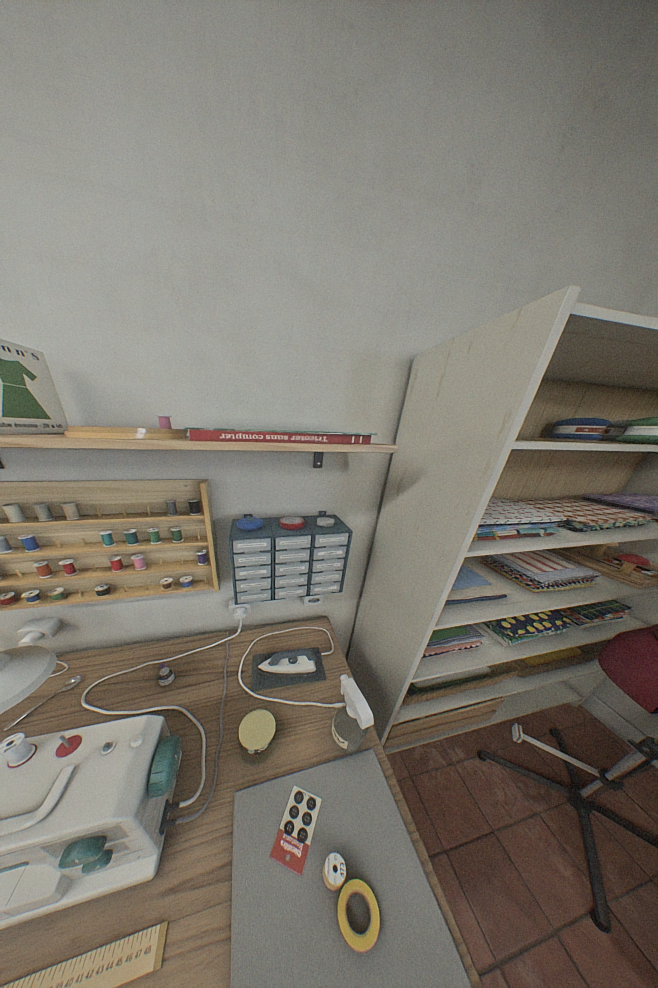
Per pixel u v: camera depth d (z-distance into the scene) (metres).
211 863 0.389
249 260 0.454
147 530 0.606
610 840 0.744
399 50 0.384
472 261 0.530
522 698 1.064
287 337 0.520
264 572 0.619
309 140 0.405
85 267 0.415
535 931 0.603
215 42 0.347
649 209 0.558
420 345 0.583
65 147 0.359
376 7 0.362
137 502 0.598
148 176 0.387
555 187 0.503
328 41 0.366
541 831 0.757
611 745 0.976
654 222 0.572
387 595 0.727
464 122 0.434
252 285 0.471
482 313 0.581
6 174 0.359
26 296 0.416
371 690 0.853
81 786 0.330
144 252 0.422
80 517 0.563
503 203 0.497
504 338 0.371
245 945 0.324
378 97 0.401
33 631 0.657
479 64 0.408
